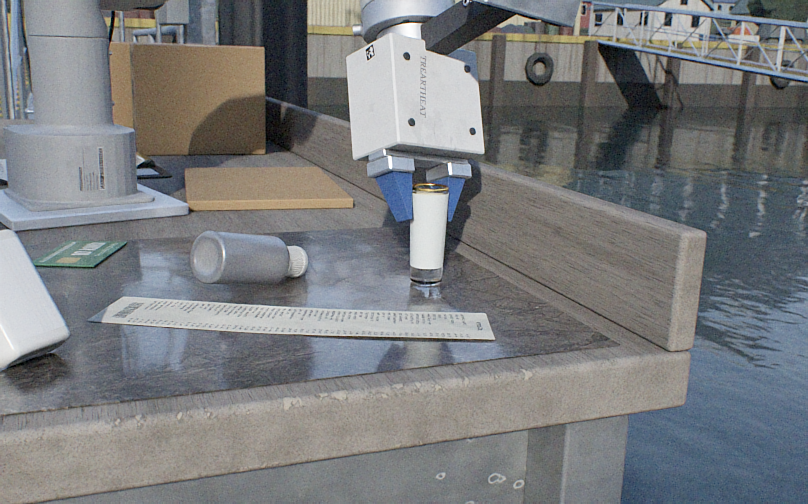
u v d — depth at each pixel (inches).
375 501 22.24
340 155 46.53
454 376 18.97
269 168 46.62
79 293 24.11
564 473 21.80
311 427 17.73
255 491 20.91
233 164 51.04
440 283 26.28
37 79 33.74
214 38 90.89
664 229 20.73
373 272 27.32
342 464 21.61
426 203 25.11
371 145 25.08
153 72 52.50
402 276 26.95
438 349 20.49
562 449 21.73
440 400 18.72
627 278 22.25
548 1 22.63
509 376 19.28
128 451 16.43
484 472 23.28
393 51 24.42
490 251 29.77
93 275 25.98
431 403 18.65
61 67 33.36
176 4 85.39
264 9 143.17
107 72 34.79
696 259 20.36
